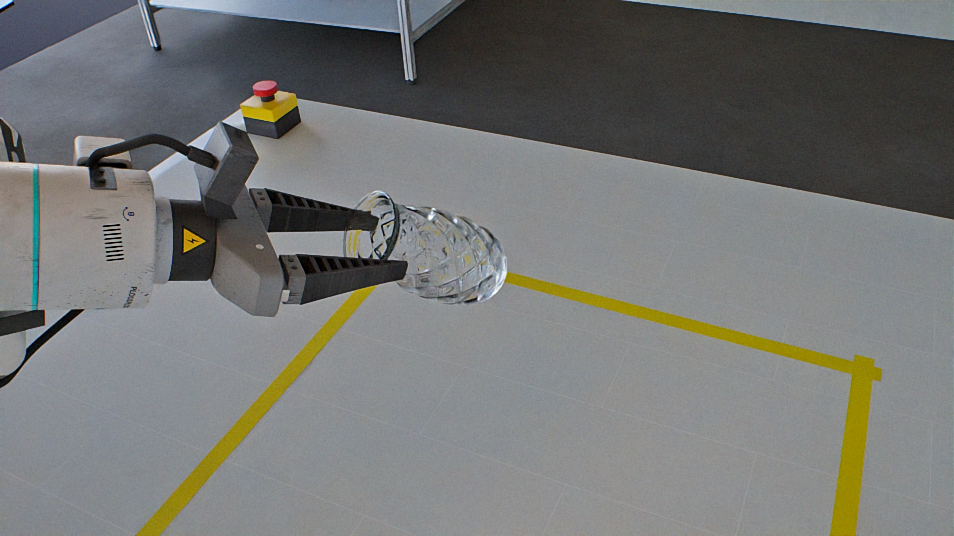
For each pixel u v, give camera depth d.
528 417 0.819
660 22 4.005
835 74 3.450
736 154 2.934
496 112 3.282
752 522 0.708
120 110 3.470
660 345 0.895
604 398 0.835
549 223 1.095
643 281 0.986
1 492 0.767
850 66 3.511
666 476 0.753
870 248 1.020
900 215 1.076
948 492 0.721
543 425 0.810
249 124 1.331
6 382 0.585
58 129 3.353
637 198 1.135
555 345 0.903
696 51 3.699
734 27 3.918
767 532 0.699
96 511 0.746
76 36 4.246
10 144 0.621
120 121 3.382
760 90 3.349
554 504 0.734
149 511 0.745
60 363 0.912
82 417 0.844
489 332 0.925
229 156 0.530
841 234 1.047
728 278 0.984
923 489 0.726
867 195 2.684
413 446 0.795
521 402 0.836
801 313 0.927
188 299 0.997
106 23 4.383
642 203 1.125
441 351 0.903
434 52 3.813
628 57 3.672
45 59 4.004
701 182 1.162
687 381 0.849
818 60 3.572
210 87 3.614
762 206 1.106
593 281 0.991
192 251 0.549
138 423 0.834
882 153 2.901
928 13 3.681
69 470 0.787
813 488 0.734
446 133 1.314
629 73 3.532
